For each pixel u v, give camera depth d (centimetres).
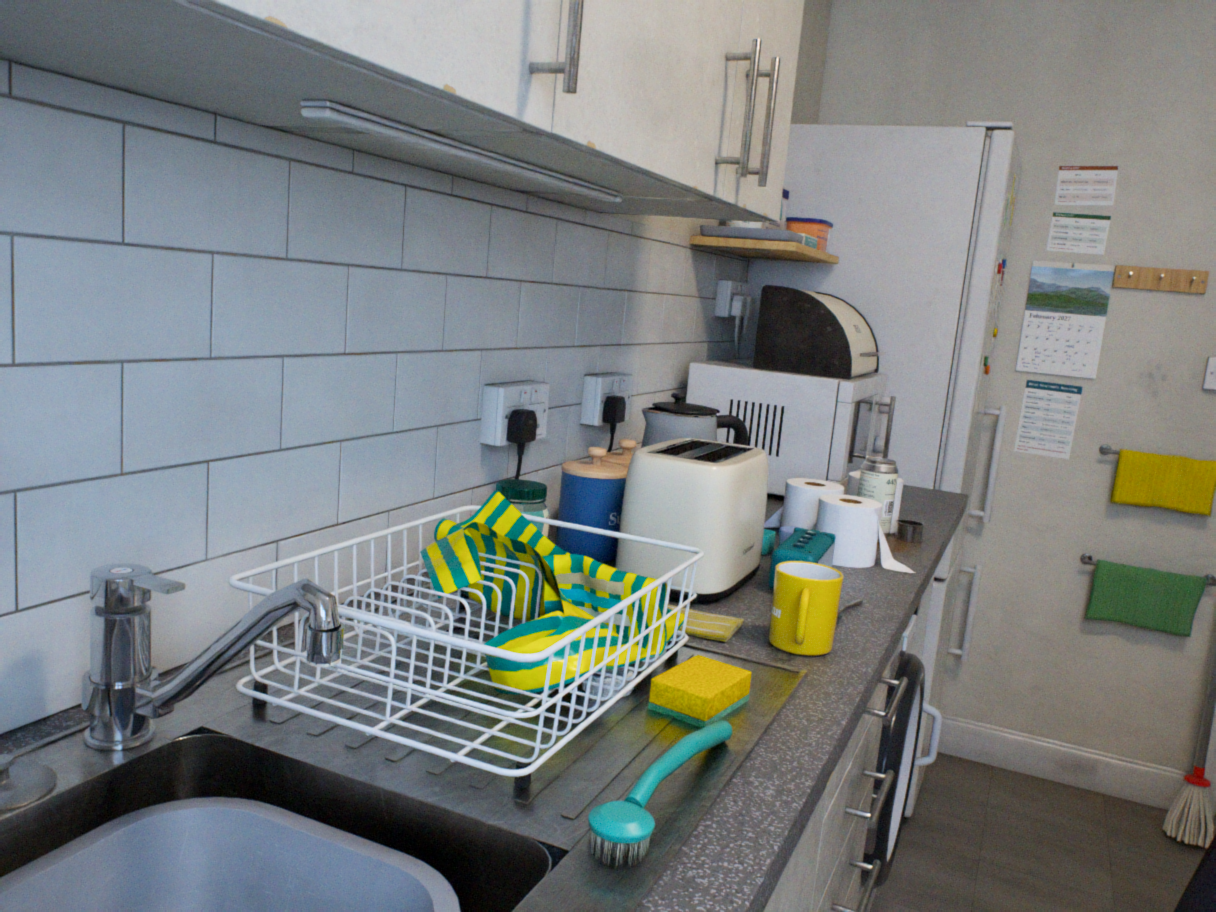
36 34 64.7
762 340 213.2
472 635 115.0
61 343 82.3
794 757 91.7
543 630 101.3
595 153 99.3
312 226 107.3
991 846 255.2
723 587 136.4
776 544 172.6
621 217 181.5
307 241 107.0
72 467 84.9
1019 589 294.3
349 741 86.6
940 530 196.2
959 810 272.5
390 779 80.8
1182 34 261.5
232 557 103.8
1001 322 287.7
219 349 97.9
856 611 138.1
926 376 242.5
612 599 110.1
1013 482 291.5
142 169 86.9
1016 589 294.6
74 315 83.0
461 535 106.8
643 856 72.2
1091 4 269.1
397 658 100.3
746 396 211.0
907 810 257.1
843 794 130.9
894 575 159.1
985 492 295.0
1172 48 262.8
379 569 128.0
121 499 90.0
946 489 243.7
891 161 239.9
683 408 170.1
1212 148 261.8
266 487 106.9
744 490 138.4
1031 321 283.6
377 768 82.4
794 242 205.1
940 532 194.3
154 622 95.6
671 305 209.9
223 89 79.6
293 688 90.5
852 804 141.8
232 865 78.3
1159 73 264.6
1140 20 264.9
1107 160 271.9
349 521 121.1
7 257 77.0
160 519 94.4
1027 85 277.7
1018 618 295.4
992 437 292.4
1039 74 276.2
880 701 155.8
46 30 63.2
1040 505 289.2
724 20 124.0
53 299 81.0
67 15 58.5
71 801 75.6
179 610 98.2
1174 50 262.6
